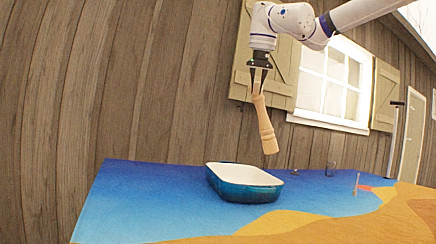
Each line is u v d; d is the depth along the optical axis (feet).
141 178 2.620
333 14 2.150
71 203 3.816
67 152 3.787
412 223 1.904
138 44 4.315
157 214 1.735
